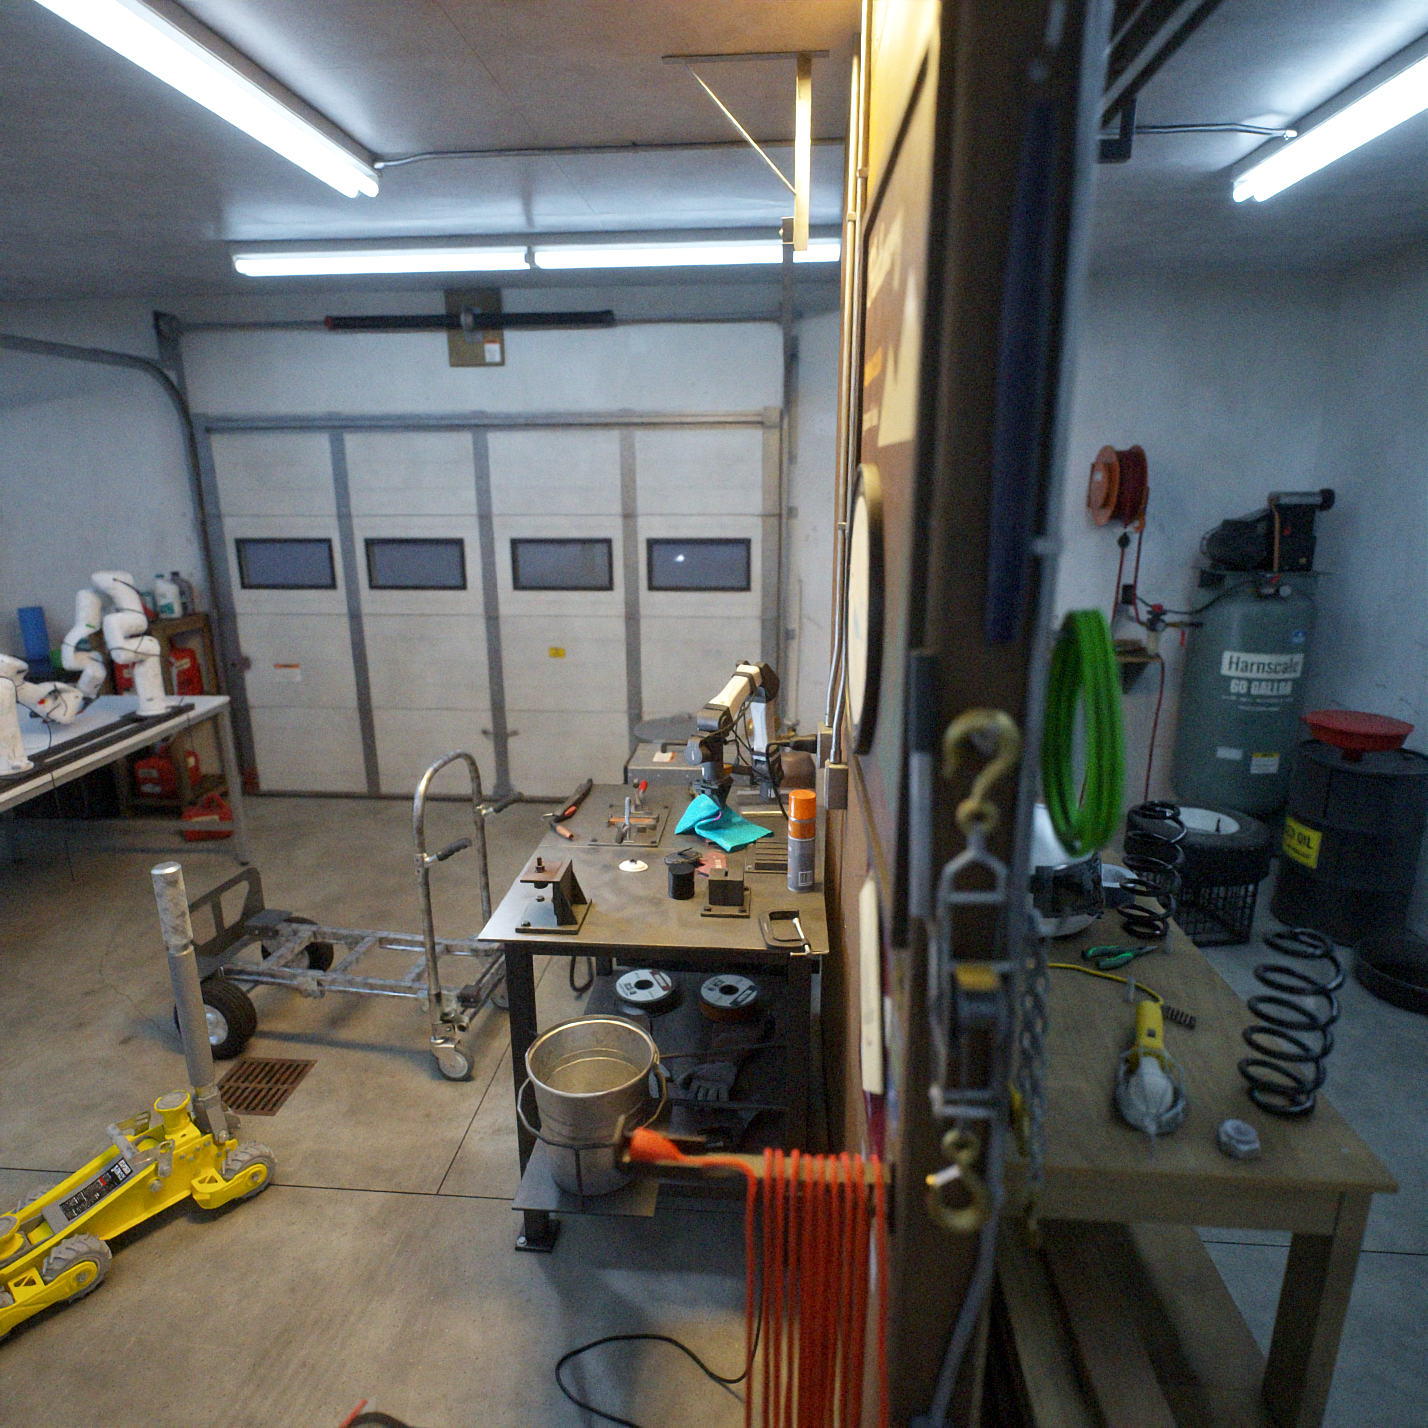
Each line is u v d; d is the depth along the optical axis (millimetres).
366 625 4920
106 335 4688
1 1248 2016
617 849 2393
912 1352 1128
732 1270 2112
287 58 1979
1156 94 2198
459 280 4272
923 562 905
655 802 2731
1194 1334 1522
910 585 912
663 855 2354
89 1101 2695
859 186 1685
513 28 1851
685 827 2472
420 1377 1866
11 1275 2000
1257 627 3988
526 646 4876
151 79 2080
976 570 878
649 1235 2210
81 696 3532
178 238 3481
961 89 776
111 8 1583
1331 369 4241
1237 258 3923
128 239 3491
